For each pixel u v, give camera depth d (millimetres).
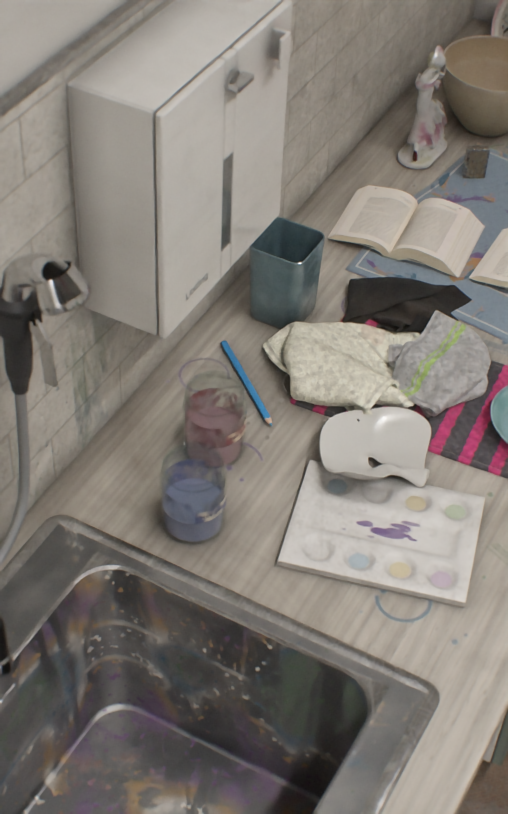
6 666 1224
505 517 1669
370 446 1735
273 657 1547
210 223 1525
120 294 1522
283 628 1533
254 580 1583
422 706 1465
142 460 1712
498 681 1496
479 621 1554
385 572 1583
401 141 2253
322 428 1716
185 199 1442
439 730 1449
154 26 1447
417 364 1803
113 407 1755
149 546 1613
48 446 1628
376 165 2199
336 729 1571
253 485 1690
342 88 2076
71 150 1415
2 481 1554
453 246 2019
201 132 1415
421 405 1766
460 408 1798
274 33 1479
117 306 1538
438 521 1643
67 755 1709
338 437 1720
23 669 1521
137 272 1485
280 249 1907
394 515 1650
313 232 1860
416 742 1434
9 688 1505
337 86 2054
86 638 1647
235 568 1595
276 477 1701
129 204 1423
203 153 1439
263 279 1848
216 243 1562
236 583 1579
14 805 1624
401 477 1710
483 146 2149
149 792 1678
